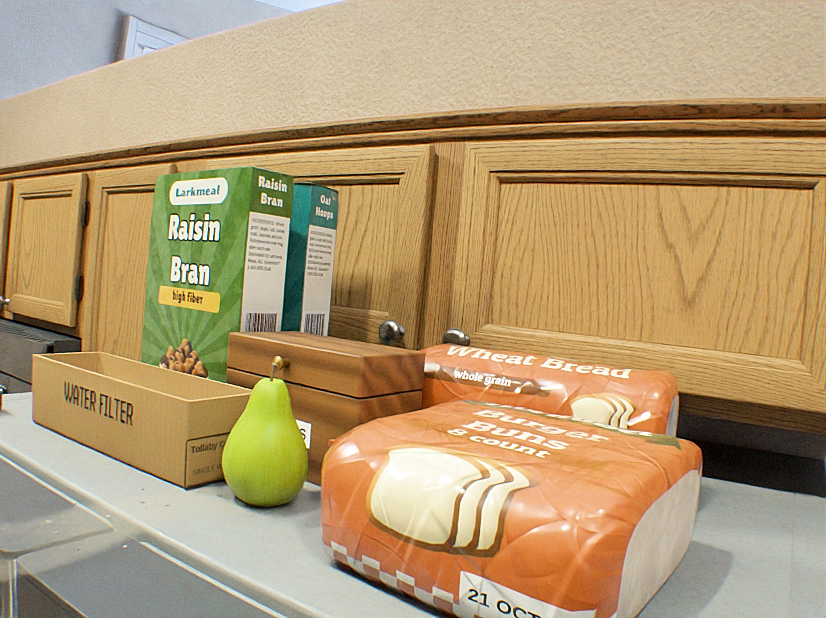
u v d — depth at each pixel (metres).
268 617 0.330
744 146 0.591
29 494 0.452
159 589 0.343
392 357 0.557
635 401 0.520
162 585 0.348
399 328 0.781
